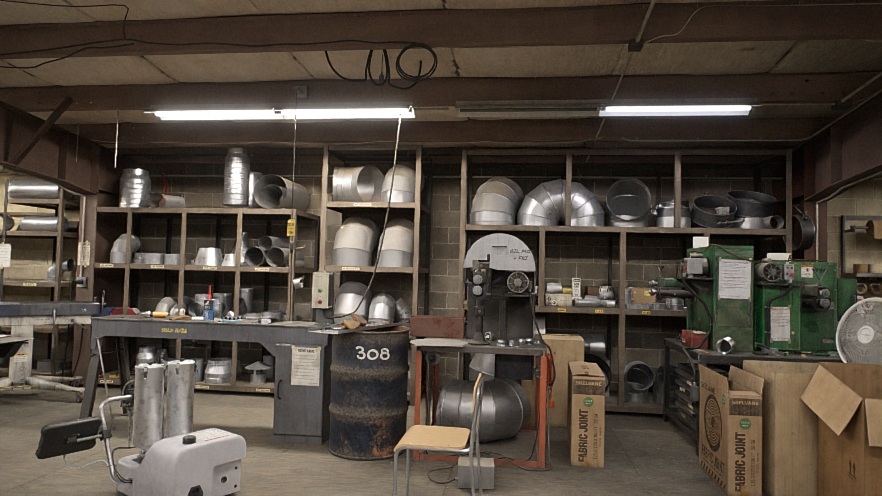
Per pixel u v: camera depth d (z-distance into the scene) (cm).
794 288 444.6
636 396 564.2
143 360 613.7
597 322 629.3
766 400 359.6
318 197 674.4
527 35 374.3
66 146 589.6
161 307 617.5
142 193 633.8
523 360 443.0
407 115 495.2
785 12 355.1
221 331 454.8
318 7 373.0
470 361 644.5
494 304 447.3
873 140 453.7
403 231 599.1
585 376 403.6
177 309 615.4
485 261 433.4
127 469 326.1
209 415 513.4
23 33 420.0
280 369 440.7
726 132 545.2
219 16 394.3
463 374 636.2
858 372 338.6
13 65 473.8
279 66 456.6
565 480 373.6
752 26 357.2
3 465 373.8
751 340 449.1
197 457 308.9
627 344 624.5
